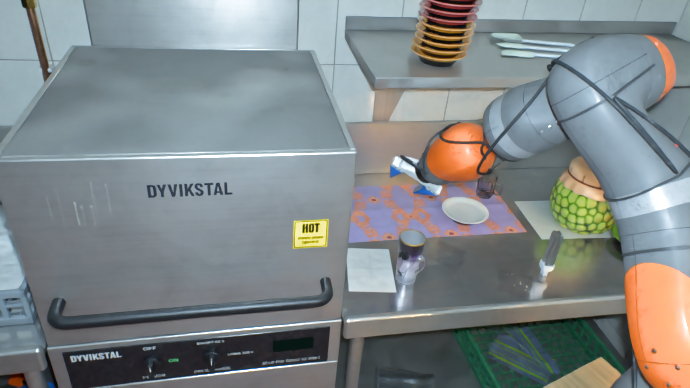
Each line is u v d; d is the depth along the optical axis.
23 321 1.227
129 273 1.118
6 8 1.442
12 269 1.355
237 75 1.355
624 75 0.786
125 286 1.134
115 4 1.414
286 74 1.387
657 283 0.769
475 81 1.366
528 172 2.013
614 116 0.781
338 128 1.145
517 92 0.993
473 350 2.080
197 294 1.184
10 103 1.576
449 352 2.062
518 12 1.720
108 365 1.240
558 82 0.821
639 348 0.783
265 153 1.030
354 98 1.772
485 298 1.417
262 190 1.070
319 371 1.402
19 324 1.229
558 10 1.742
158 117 1.122
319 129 1.134
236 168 1.031
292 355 1.343
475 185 1.901
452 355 2.051
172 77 1.310
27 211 0.998
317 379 1.418
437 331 2.147
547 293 1.453
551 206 1.710
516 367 2.009
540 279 1.499
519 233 1.677
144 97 1.200
